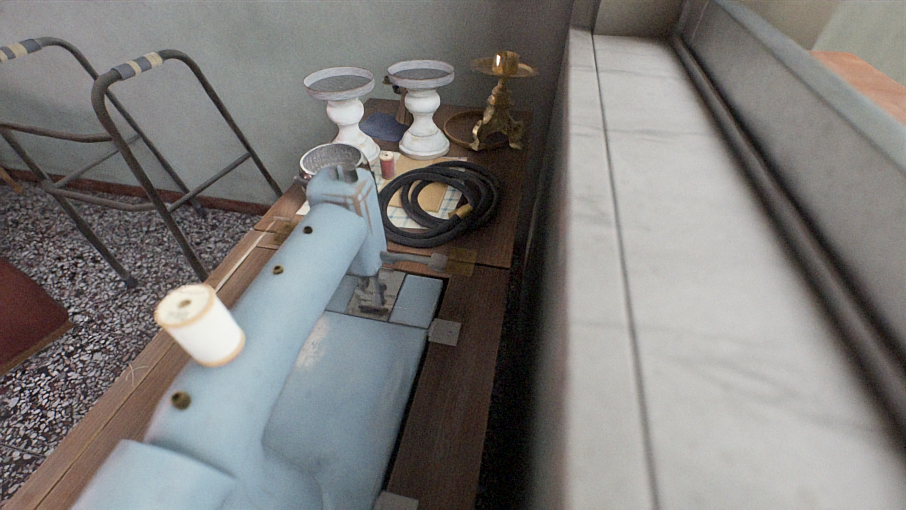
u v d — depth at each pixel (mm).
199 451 221
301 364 458
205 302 217
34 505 365
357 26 1150
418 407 427
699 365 156
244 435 239
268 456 283
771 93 256
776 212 221
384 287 498
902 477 127
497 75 687
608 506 122
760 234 211
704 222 219
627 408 144
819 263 185
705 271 193
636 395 148
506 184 732
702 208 228
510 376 1185
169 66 1399
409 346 475
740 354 159
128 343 1366
